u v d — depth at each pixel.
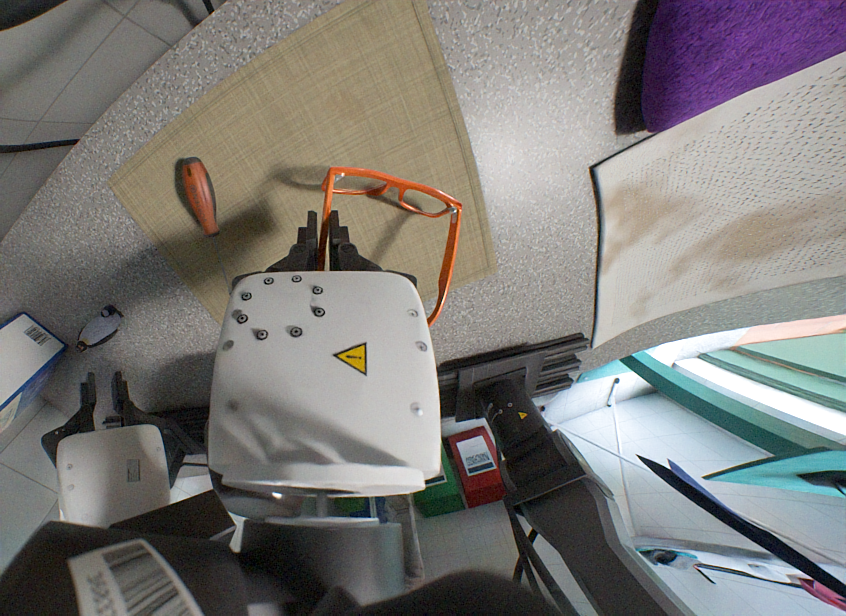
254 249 0.285
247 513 0.247
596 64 0.170
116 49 0.207
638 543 1.053
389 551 0.065
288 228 0.271
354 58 0.186
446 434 1.995
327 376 0.097
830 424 1.118
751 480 0.955
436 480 1.783
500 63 0.177
